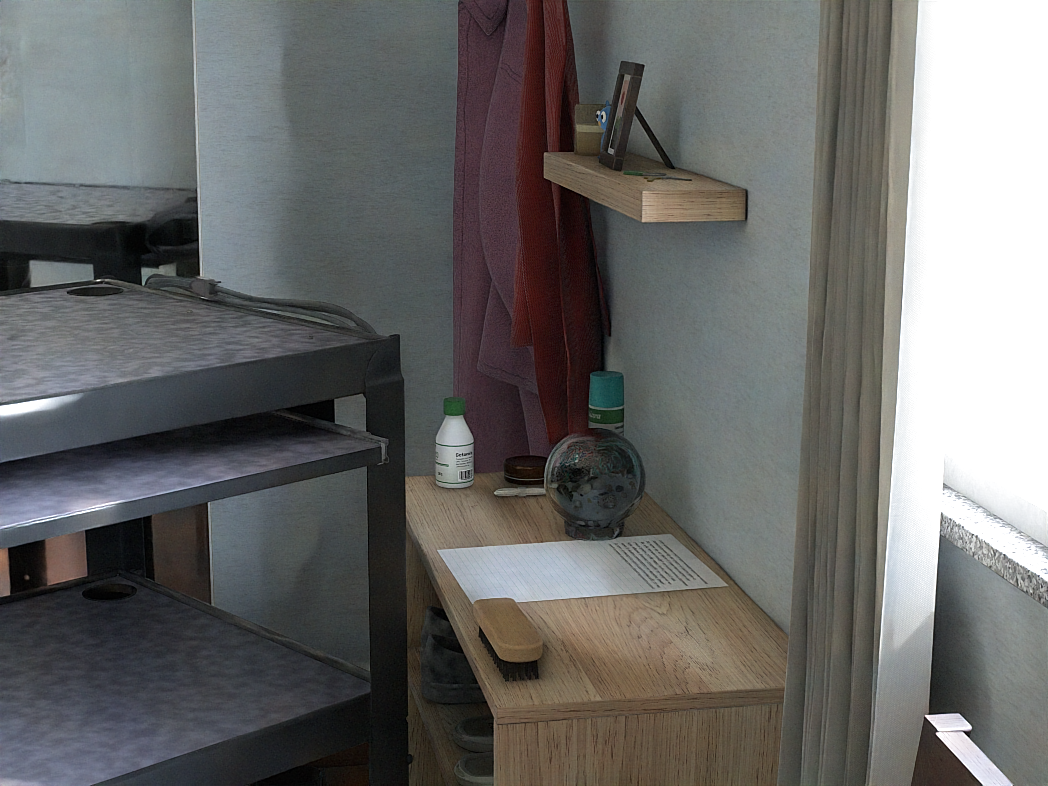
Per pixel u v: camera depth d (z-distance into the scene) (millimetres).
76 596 2220
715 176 2063
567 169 2279
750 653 1814
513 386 2937
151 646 2050
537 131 2543
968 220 1494
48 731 1808
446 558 2121
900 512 1343
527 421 2901
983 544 1349
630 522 2274
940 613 1489
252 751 1785
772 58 1853
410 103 3104
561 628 1886
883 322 1365
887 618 1365
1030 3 1465
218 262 3096
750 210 1943
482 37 2824
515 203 2792
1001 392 1533
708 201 1939
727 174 2019
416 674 2423
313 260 3128
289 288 3130
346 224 3126
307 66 3057
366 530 3248
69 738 1791
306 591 3249
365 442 1793
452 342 3207
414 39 3083
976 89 1472
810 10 1738
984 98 1475
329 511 3227
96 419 1600
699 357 2154
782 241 1845
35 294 2133
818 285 1458
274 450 1759
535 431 2897
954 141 1283
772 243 1876
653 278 2348
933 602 1354
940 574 1487
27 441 1554
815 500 1498
